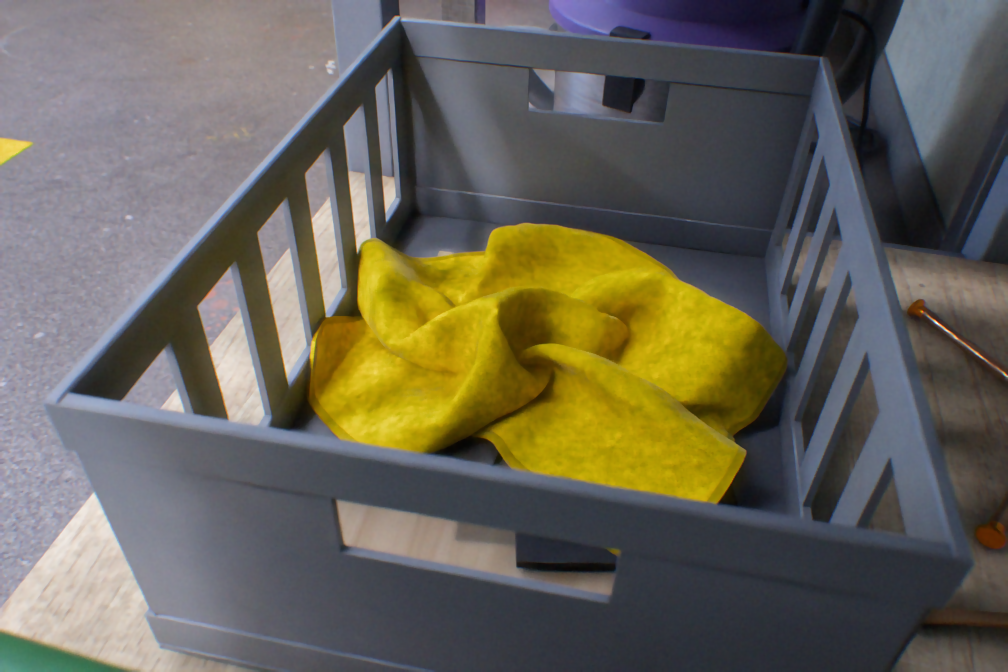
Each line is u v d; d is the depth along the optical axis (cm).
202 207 115.6
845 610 26.1
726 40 82.3
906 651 39.4
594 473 44.1
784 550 24.7
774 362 48.0
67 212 113.7
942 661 39.1
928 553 23.6
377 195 58.2
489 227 65.9
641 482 43.8
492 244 56.4
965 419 51.8
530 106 144.5
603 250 59.5
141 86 147.0
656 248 64.1
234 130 134.4
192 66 154.6
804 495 41.4
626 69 56.1
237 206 37.8
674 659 29.9
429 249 63.2
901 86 134.3
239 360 54.4
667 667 30.4
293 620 33.8
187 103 141.9
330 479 27.0
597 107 91.7
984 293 62.4
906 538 23.9
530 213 65.0
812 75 53.9
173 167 124.3
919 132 120.1
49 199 116.2
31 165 123.7
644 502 24.7
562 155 61.3
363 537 42.0
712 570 26.2
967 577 42.8
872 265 35.3
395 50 57.1
